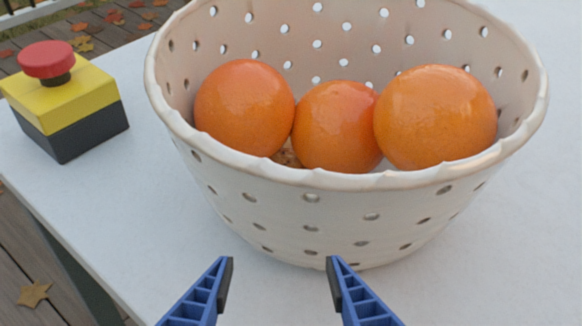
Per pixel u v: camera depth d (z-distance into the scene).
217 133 0.295
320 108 0.302
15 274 1.249
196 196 0.350
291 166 0.347
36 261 1.280
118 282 0.295
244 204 0.234
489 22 0.313
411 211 0.218
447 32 0.545
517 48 0.289
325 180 0.194
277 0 0.368
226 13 0.348
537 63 0.261
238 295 0.289
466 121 0.251
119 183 0.360
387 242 0.246
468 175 0.202
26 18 2.135
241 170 0.202
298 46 0.393
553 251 0.315
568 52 0.512
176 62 0.308
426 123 0.252
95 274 0.311
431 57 0.362
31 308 1.176
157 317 0.277
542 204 0.346
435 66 0.270
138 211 0.339
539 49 0.517
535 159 0.383
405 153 0.264
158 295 0.288
